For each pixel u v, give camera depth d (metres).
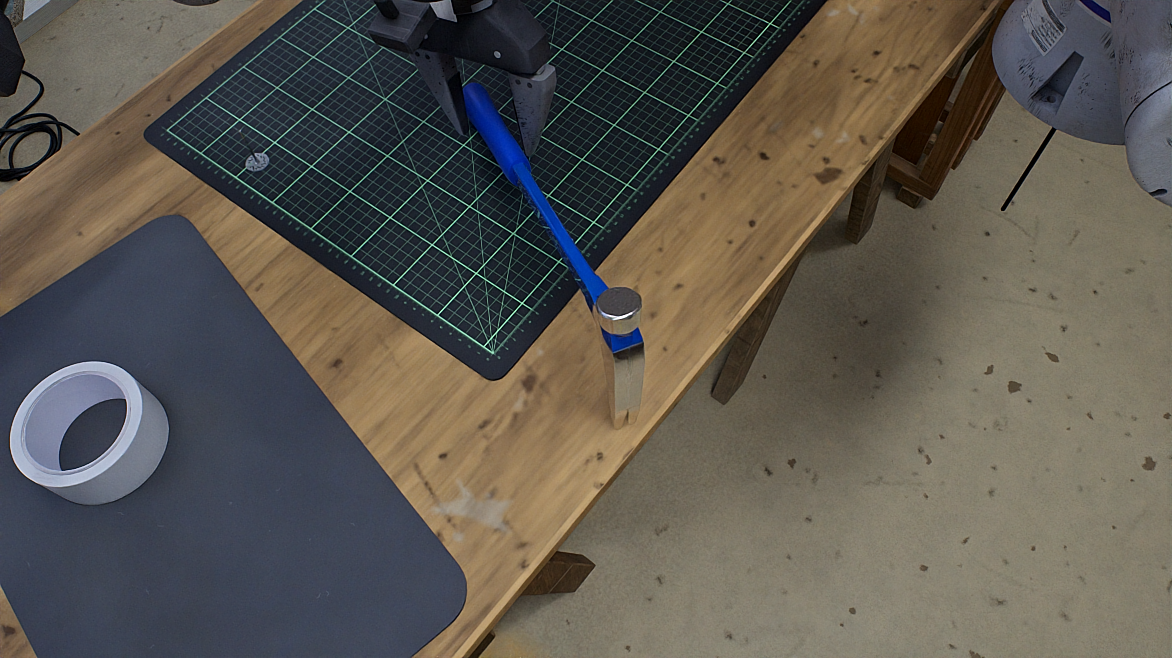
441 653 0.596
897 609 1.271
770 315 1.290
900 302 1.517
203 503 0.648
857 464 1.379
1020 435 1.394
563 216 0.765
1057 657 1.231
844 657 1.241
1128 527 1.317
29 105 1.791
